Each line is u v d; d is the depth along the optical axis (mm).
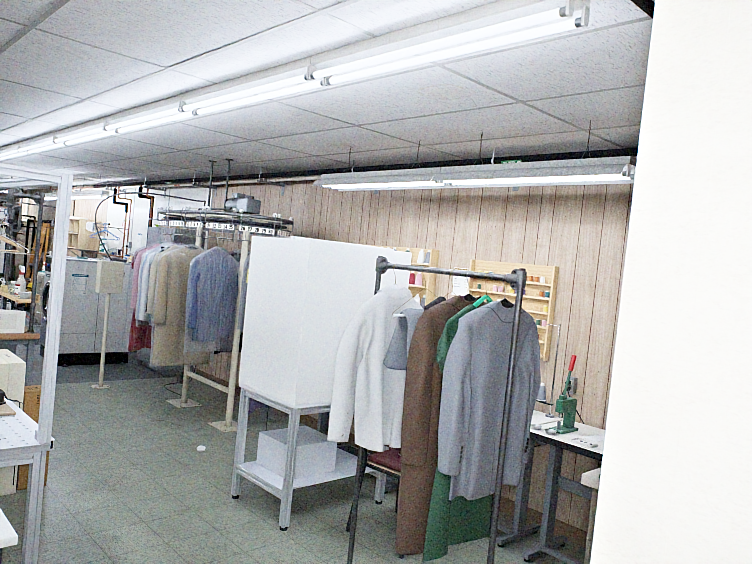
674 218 830
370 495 4308
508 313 2473
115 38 2629
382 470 3662
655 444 834
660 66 854
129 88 3484
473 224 4576
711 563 777
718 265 788
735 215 776
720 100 796
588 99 2815
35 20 2500
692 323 807
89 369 7406
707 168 803
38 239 4250
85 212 10908
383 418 2972
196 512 3750
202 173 7248
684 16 834
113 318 7818
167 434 5211
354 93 3110
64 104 4109
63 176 2364
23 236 13891
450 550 3587
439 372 2475
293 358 3587
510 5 1855
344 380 2754
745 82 776
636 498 848
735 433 764
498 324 2427
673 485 814
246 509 3867
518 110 3120
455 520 2534
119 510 3670
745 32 778
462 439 2301
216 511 3793
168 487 4089
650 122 860
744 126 774
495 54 2363
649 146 860
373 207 5390
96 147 5986
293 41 2441
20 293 4275
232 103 3217
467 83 2760
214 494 4050
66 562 3034
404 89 2948
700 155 810
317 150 4897
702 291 800
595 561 887
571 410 3599
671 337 825
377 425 2838
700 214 806
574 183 3359
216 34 2454
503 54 2354
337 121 3790
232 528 3585
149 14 2304
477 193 4564
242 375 3975
